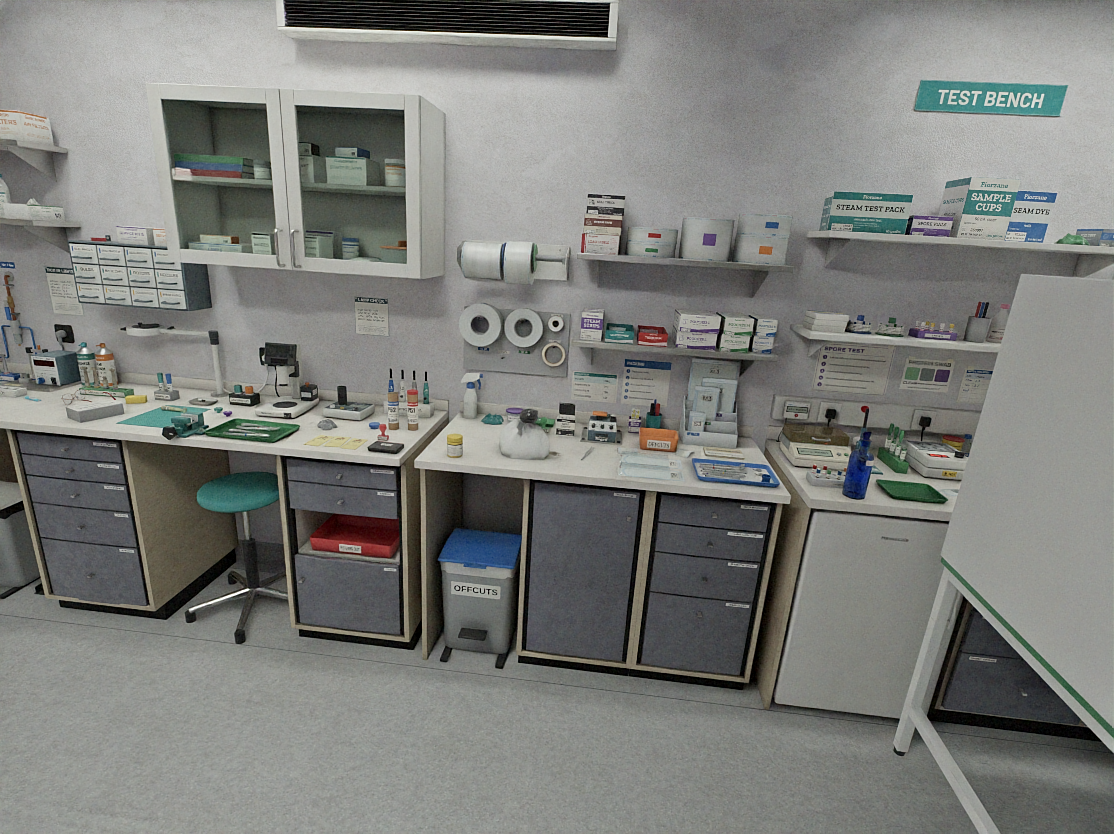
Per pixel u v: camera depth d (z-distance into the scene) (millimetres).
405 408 2506
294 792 1780
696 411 2359
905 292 2294
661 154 2241
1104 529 1263
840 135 2160
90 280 2468
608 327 2430
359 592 2294
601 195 2113
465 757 1935
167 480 2434
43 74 2391
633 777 1900
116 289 2468
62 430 2151
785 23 2076
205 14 2263
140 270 2432
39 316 2709
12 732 1923
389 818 1720
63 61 2369
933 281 2272
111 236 2562
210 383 2700
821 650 2103
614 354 2484
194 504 2610
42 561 2421
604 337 2371
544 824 1730
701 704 2221
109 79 2370
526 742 2007
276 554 2955
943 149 2139
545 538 2145
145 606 2427
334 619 2345
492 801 1791
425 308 2510
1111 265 2192
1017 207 2014
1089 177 2117
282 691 2159
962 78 2069
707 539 2077
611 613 2209
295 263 2145
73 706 2038
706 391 2344
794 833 1750
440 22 2094
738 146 2205
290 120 2039
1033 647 1435
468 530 2498
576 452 2209
